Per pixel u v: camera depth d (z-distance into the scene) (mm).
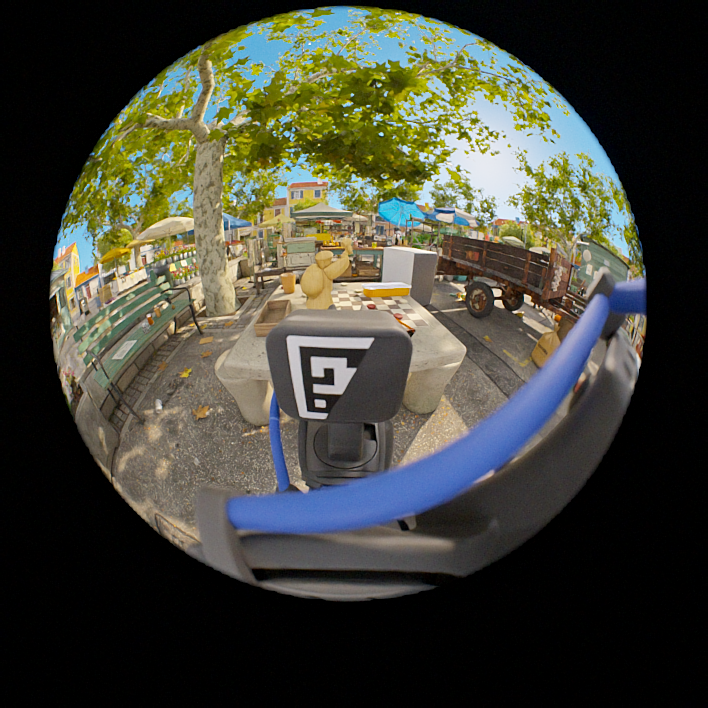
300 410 64
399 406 63
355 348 57
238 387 680
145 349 998
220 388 1032
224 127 955
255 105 705
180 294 1809
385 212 5873
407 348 57
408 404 997
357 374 59
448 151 2586
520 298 2157
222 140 1297
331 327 56
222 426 740
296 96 746
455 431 766
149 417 495
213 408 845
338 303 735
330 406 63
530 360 1185
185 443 505
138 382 703
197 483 307
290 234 3284
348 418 65
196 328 1785
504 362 1268
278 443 54
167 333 1464
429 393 897
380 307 729
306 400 62
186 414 707
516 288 1590
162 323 996
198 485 298
